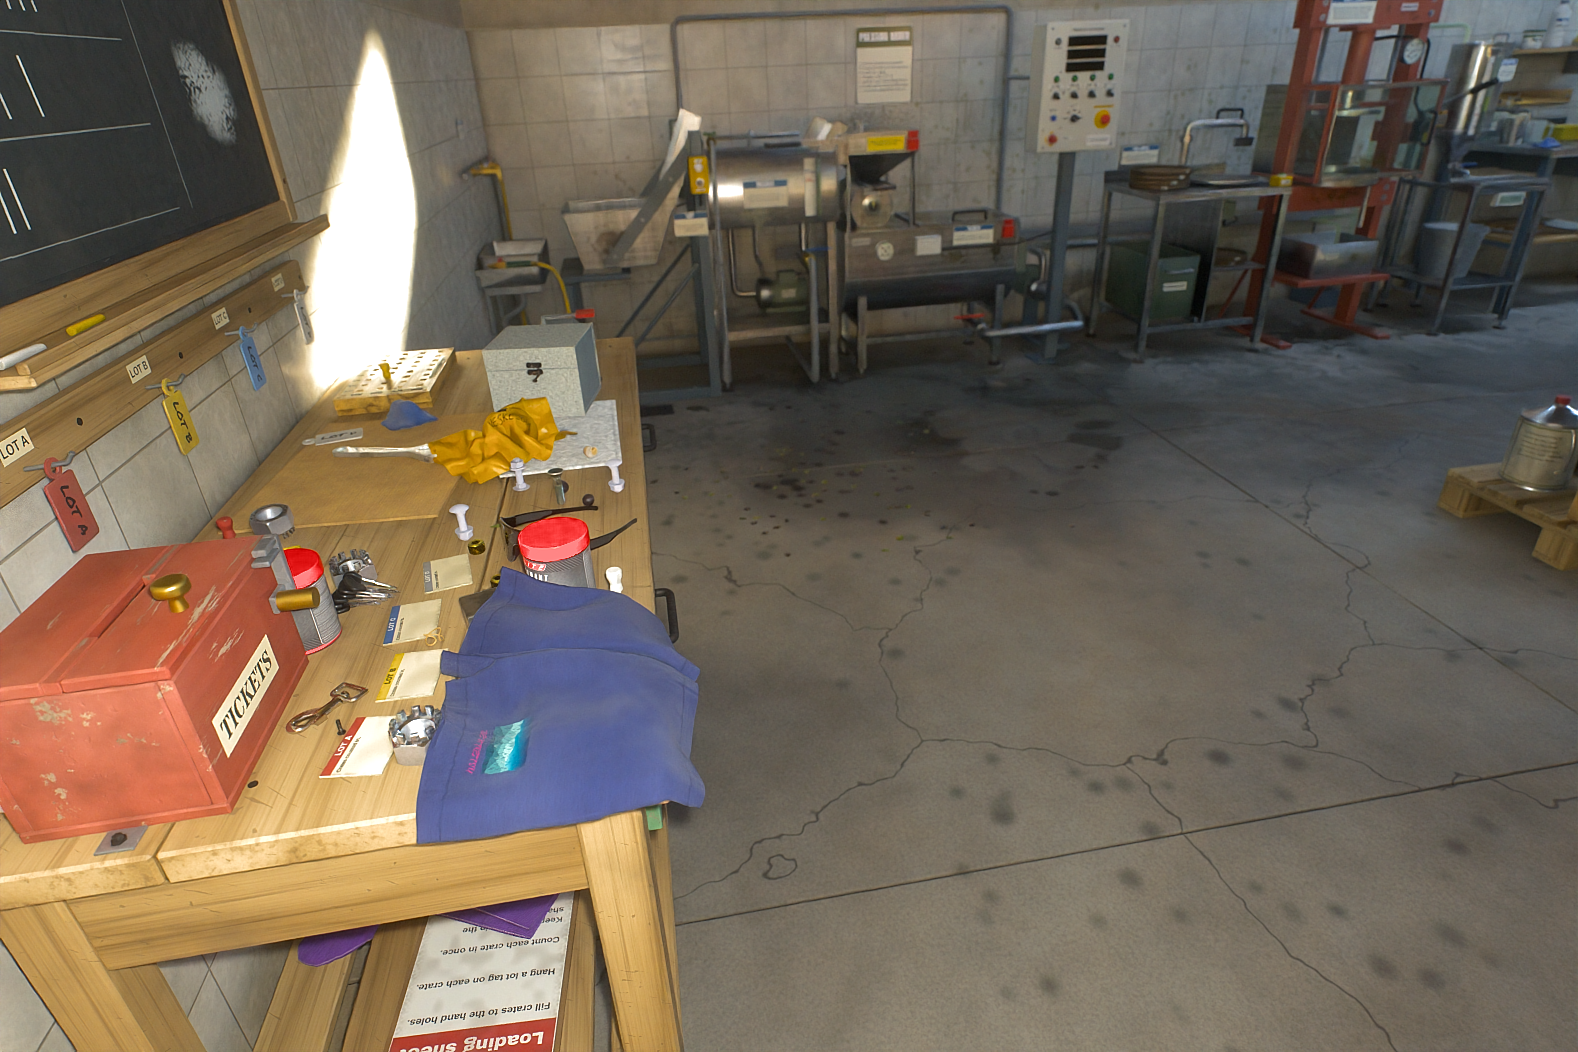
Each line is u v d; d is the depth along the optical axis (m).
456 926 1.279
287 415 1.583
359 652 0.950
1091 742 2.022
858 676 2.272
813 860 1.753
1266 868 1.694
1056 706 2.138
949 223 4.136
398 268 2.438
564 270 4.082
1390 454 3.357
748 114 4.451
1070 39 3.810
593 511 1.233
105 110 1.090
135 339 1.138
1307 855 1.717
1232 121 4.533
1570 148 4.576
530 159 4.366
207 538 1.205
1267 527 2.888
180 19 1.309
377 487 1.324
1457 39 4.926
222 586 0.778
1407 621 2.392
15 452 0.868
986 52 4.520
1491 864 1.682
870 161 3.987
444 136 3.293
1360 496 3.058
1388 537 2.799
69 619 0.739
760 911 1.652
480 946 1.248
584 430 1.503
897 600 2.585
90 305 1.002
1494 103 4.457
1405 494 3.058
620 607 0.948
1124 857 1.730
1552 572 2.581
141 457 1.121
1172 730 2.047
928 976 1.522
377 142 2.378
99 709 0.679
